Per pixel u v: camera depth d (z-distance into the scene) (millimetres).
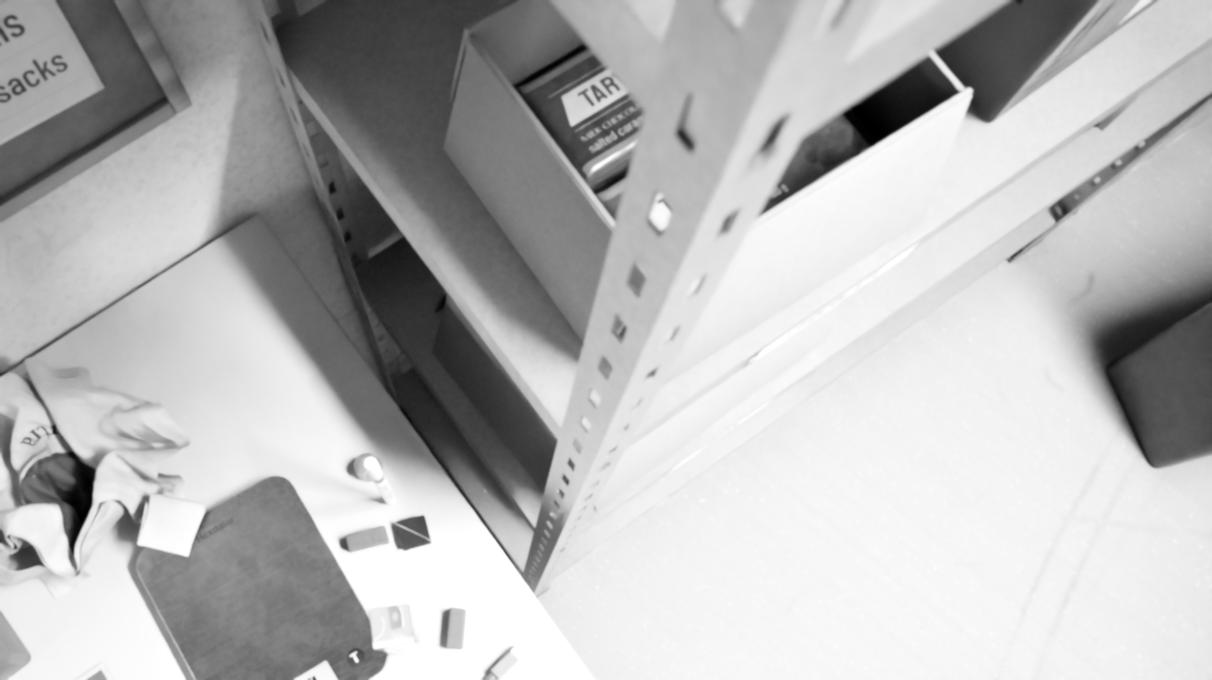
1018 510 1578
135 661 802
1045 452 1596
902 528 1572
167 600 793
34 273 777
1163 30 676
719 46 221
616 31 261
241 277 867
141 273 868
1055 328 1638
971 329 1638
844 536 1570
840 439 1602
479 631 805
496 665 787
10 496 813
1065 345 1632
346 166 924
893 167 554
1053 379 1621
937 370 1624
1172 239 1669
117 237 803
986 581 1555
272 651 785
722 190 266
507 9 550
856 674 1528
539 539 1017
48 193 686
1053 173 1092
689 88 242
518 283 640
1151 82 685
